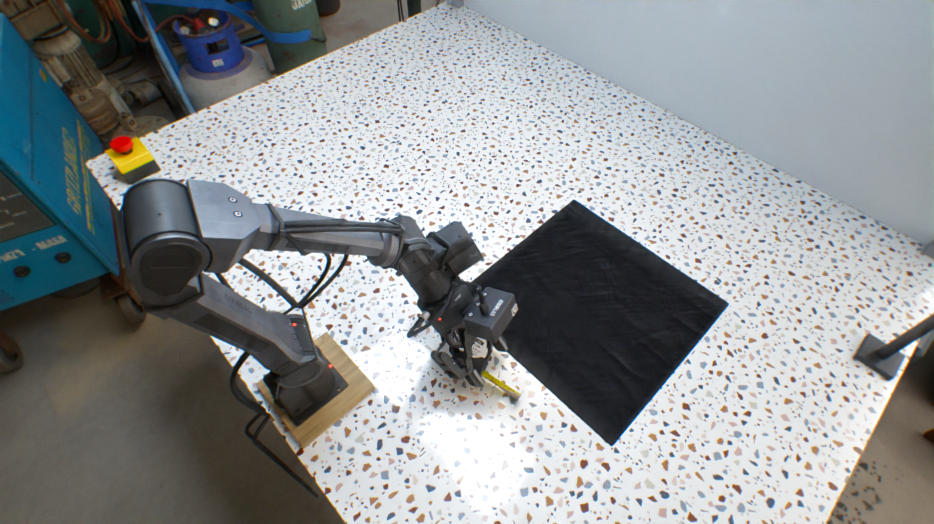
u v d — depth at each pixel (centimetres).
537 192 106.1
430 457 72.6
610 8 119.7
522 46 141.8
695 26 107.4
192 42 183.0
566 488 70.3
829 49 91.9
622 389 79.3
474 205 103.6
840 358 83.2
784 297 90.6
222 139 115.3
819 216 103.0
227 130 117.3
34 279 150.3
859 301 90.3
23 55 160.2
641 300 89.7
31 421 158.6
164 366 170.7
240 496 146.0
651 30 115.2
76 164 165.0
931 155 89.6
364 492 69.6
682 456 73.2
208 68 191.5
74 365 170.4
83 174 167.4
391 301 88.9
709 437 74.9
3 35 151.3
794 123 103.7
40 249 144.5
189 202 45.0
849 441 74.8
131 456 152.5
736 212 103.3
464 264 68.0
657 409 77.5
